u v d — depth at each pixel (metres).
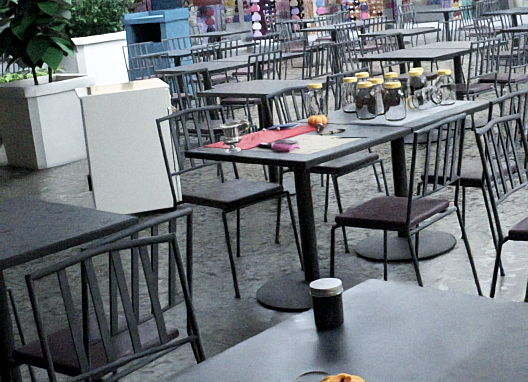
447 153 3.972
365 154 5.333
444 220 5.544
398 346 1.897
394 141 4.976
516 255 4.779
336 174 5.038
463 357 1.817
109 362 2.323
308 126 4.694
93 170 5.969
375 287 2.267
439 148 3.896
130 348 2.691
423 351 1.862
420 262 4.794
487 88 7.784
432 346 1.883
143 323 2.893
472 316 2.029
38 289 4.735
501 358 1.797
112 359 2.330
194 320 2.488
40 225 3.087
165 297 4.511
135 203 6.097
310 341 1.955
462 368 1.766
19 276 4.977
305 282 4.440
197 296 4.500
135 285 2.581
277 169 6.638
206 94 6.485
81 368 2.263
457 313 2.054
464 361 1.798
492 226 4.477
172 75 6.827
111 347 2.333
